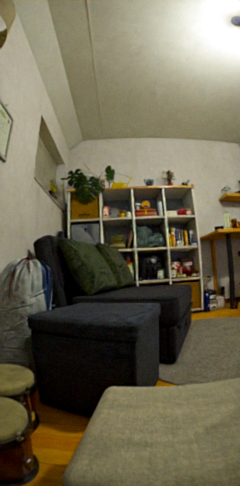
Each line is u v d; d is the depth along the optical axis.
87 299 1.214
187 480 0.123
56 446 0.405
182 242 2.335
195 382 0.736
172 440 0.198
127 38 1.318
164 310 1.014
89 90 1.990
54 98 1.926
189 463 0.148
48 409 0.600
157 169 2.892
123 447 0.195
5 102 1.022
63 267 1.389
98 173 2.901
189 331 1.524
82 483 0.134
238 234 2.354
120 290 1.552
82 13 1.030
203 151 2.928
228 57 1.385
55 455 0.366
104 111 2.369
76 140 2.880
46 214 1.924
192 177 2.866
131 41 1.351
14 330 0.753
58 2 0.890
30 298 0.795
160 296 1.066
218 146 2.940
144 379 0.595
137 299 1.087
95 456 0.179
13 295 0.779
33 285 0.826
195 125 2.611
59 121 2.303
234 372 0.750
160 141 2.961
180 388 0.345
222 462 0.135
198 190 2.836
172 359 0.961
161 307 1.023
